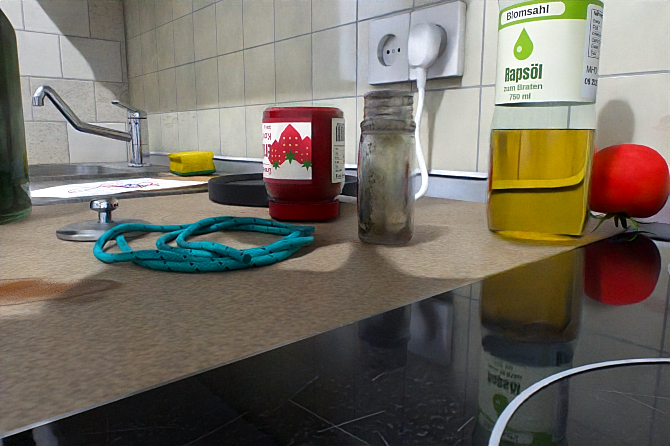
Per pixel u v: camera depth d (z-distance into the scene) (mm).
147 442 112
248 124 920
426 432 116
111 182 756
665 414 123
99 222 374
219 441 112
